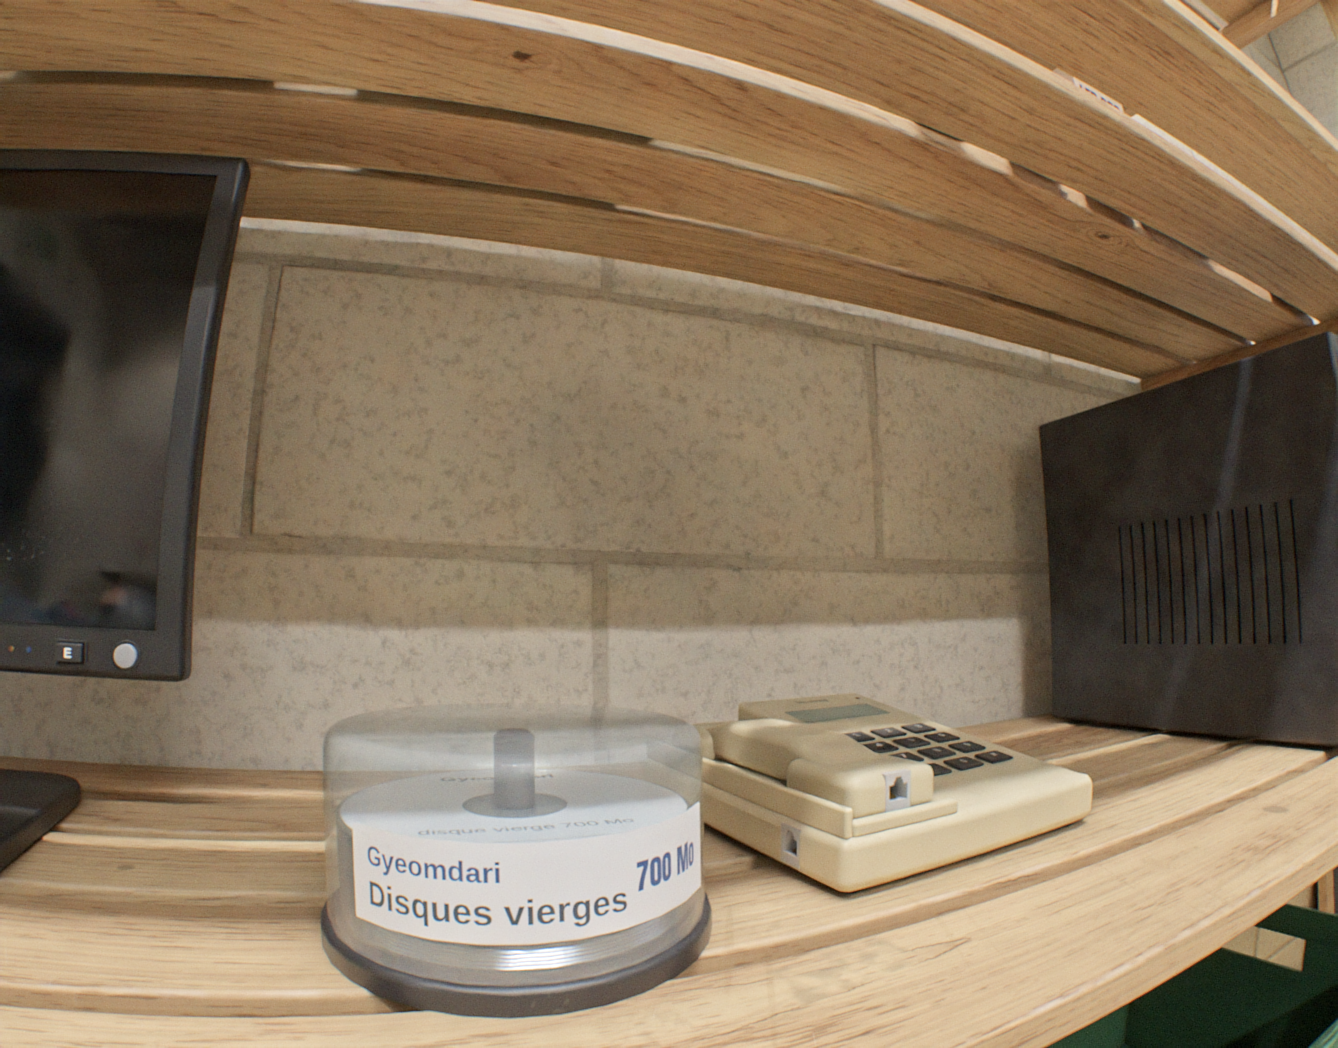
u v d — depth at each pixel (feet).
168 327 0.883
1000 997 0.540
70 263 0.832
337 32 0.978
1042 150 1.292
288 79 1.070
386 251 1.657
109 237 0.857
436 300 1.693
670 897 0.643
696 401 1.917
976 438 2.275
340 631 1.523
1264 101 1.021
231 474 1.468
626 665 1.754
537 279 1.800
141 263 0.874
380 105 1.181
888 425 2.140
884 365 2.166
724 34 1.044
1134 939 0.607
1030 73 1.081
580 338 1.819
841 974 0.617
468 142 1.316
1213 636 1.534
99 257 0.850
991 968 0.597
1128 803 1.095
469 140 1.310
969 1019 0.511
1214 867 0.752
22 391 0.792
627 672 1.752
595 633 1.749
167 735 1.348
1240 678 1.449
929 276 1.958
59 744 1.249
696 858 0.700
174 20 0.880
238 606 1.445
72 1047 0.376
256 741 1.421
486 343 1.727
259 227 1.544
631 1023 0.537
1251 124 1.092
